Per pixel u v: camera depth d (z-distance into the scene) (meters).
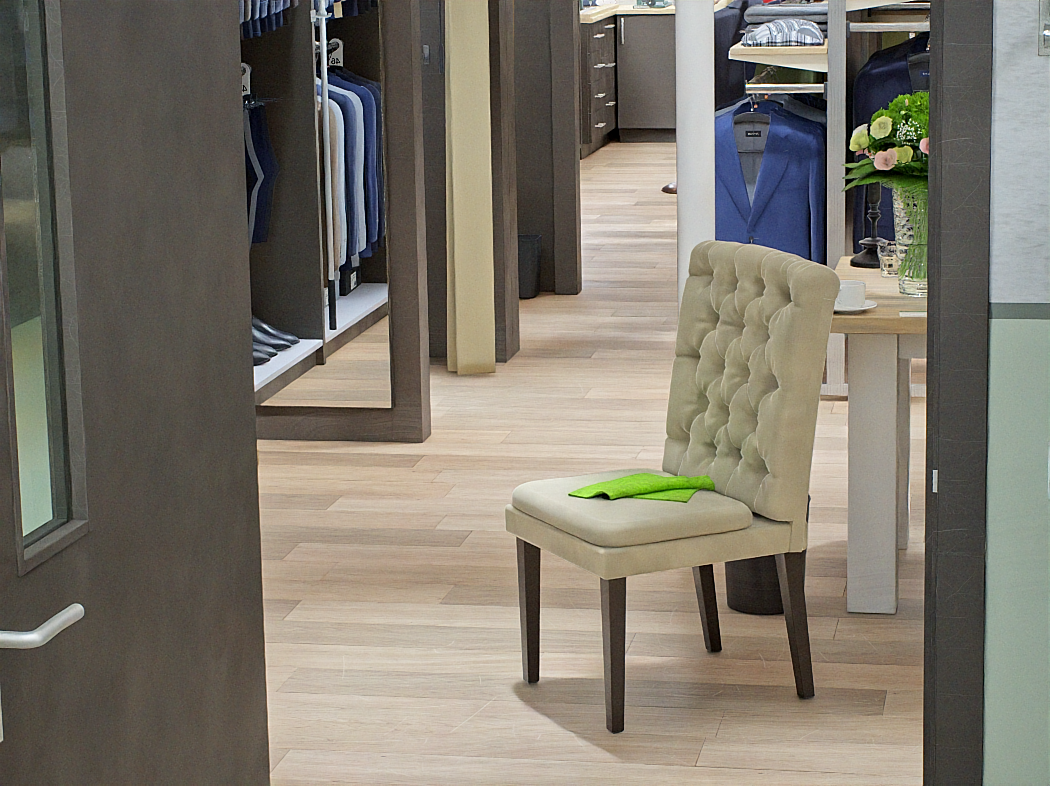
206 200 3.457
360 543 7.379
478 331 9.676
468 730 5.758
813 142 9.115
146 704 3.287
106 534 3.143
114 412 3.159
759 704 5.894
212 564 3.514
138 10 3.205
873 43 10.896
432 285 10.120
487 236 9.612
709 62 7.067
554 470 8.223
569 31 11.371
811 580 6.906
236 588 3.612
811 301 5.717
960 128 3.411
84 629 3.083
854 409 6.496
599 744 5.649
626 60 17.753
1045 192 3.419
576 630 6.496
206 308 3.467
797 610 5.867
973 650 3.543
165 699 3.352
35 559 2.931
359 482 8.119
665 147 17.568
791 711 5.841
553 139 11.476
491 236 9.613
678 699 5.941
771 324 5.800
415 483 8.091
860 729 5.711
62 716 3.025
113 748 3.182
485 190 9.578
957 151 3.418
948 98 3.407
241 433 3.617
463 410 9.163
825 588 6.828
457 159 9.556
